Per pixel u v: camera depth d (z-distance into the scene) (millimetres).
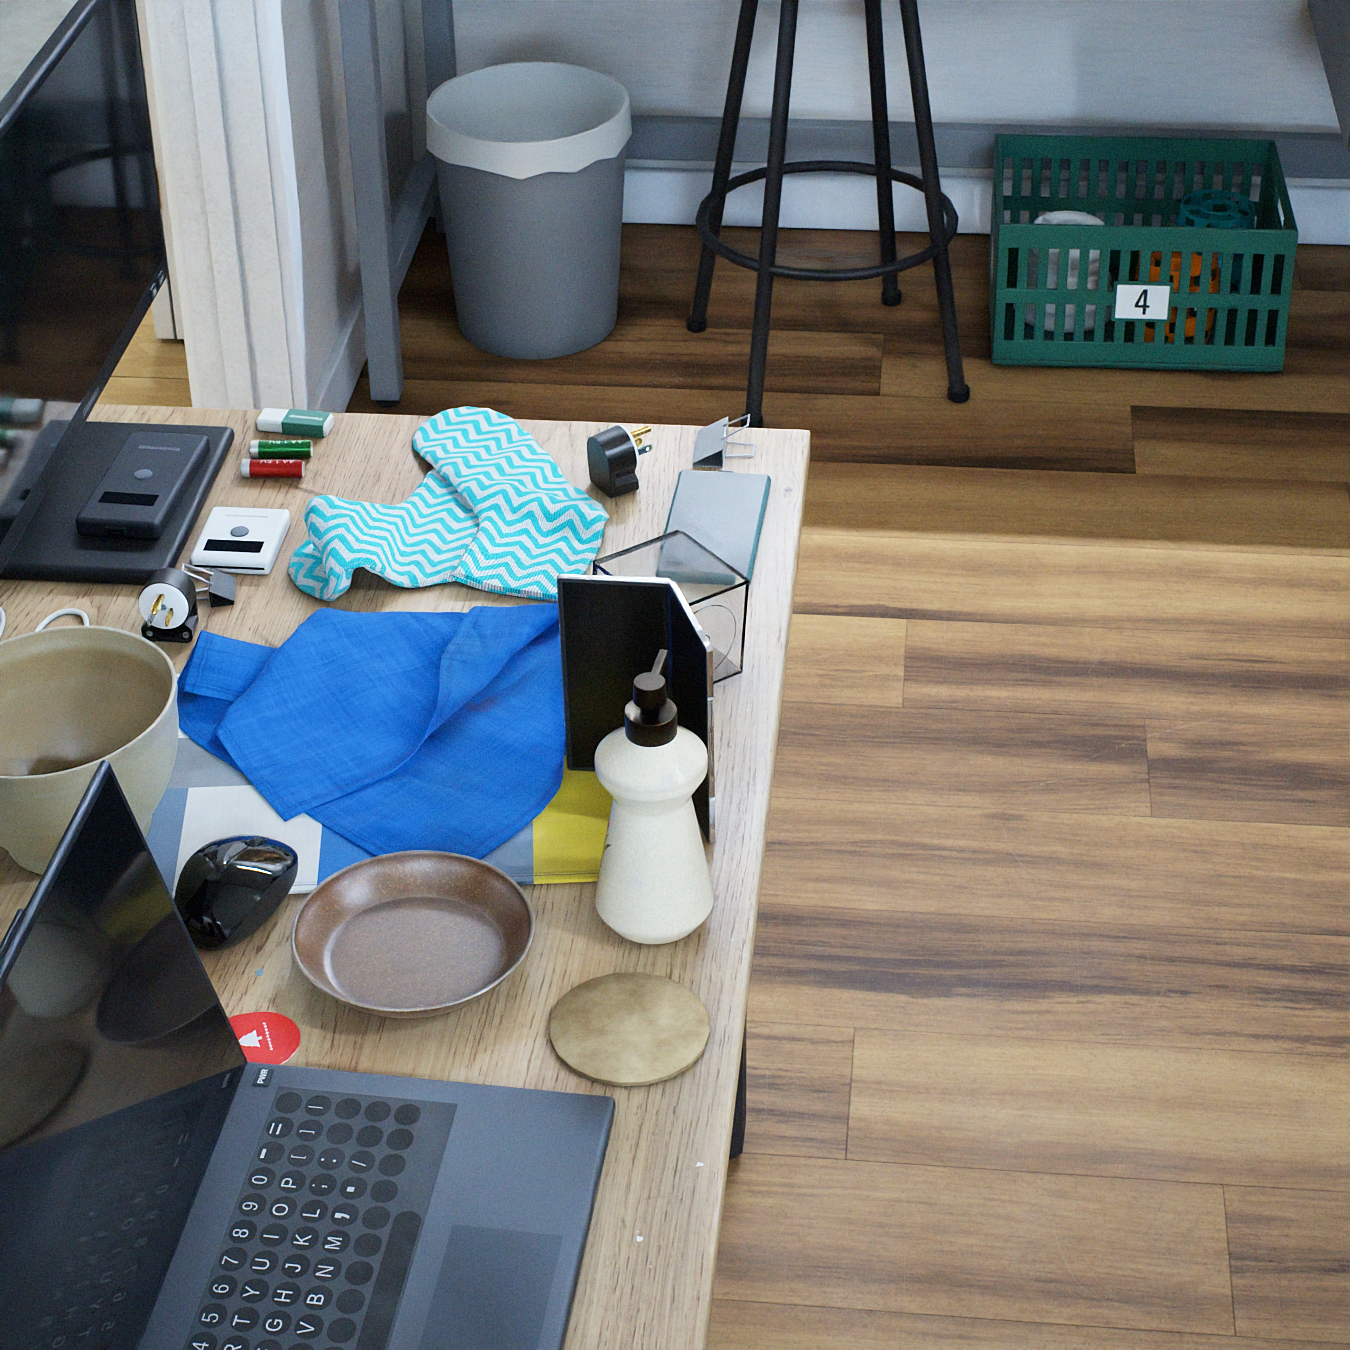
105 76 2056
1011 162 3975
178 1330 1395
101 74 2046
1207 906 2795
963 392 3683
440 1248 1436
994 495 3488
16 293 1879
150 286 2203
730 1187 2490
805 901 2827
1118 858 2866
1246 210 3851
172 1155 1455
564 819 1755
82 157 2010
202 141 3278
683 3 3998
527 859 1722
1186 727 3055
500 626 1904
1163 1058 2610
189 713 1866
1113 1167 2492
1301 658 3159
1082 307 3700
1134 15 3913
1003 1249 2413
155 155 3744
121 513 2043
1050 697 3113
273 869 1680
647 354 3838
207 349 3447
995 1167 2498
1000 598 3288
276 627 1961
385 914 1681
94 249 2050
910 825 2926
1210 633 3209
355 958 1647
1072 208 3938
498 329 3820
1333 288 3934
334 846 1741
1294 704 3084
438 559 2013
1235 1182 2469
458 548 2025
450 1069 1570
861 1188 2483
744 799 1772
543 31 4052
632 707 1598
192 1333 1392
